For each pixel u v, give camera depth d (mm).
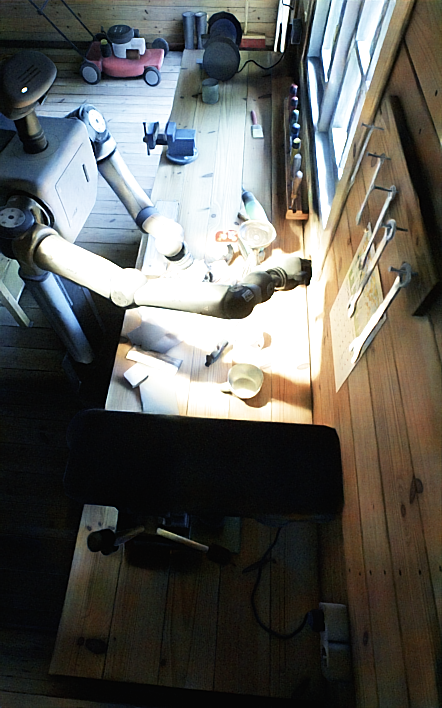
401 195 618
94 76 3726
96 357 2029
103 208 2956
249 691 894
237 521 1047
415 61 640
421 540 527
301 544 1044
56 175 1040
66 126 1105
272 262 1525
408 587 553
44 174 1008
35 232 967
